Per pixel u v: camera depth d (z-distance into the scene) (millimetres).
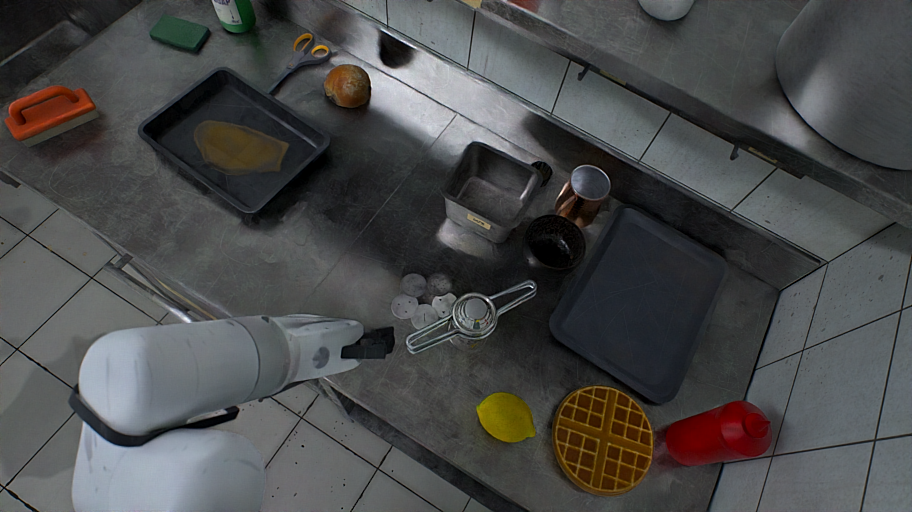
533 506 859
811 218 929
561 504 866
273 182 1054
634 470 864
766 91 557
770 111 545
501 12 586
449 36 1043
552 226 1042
